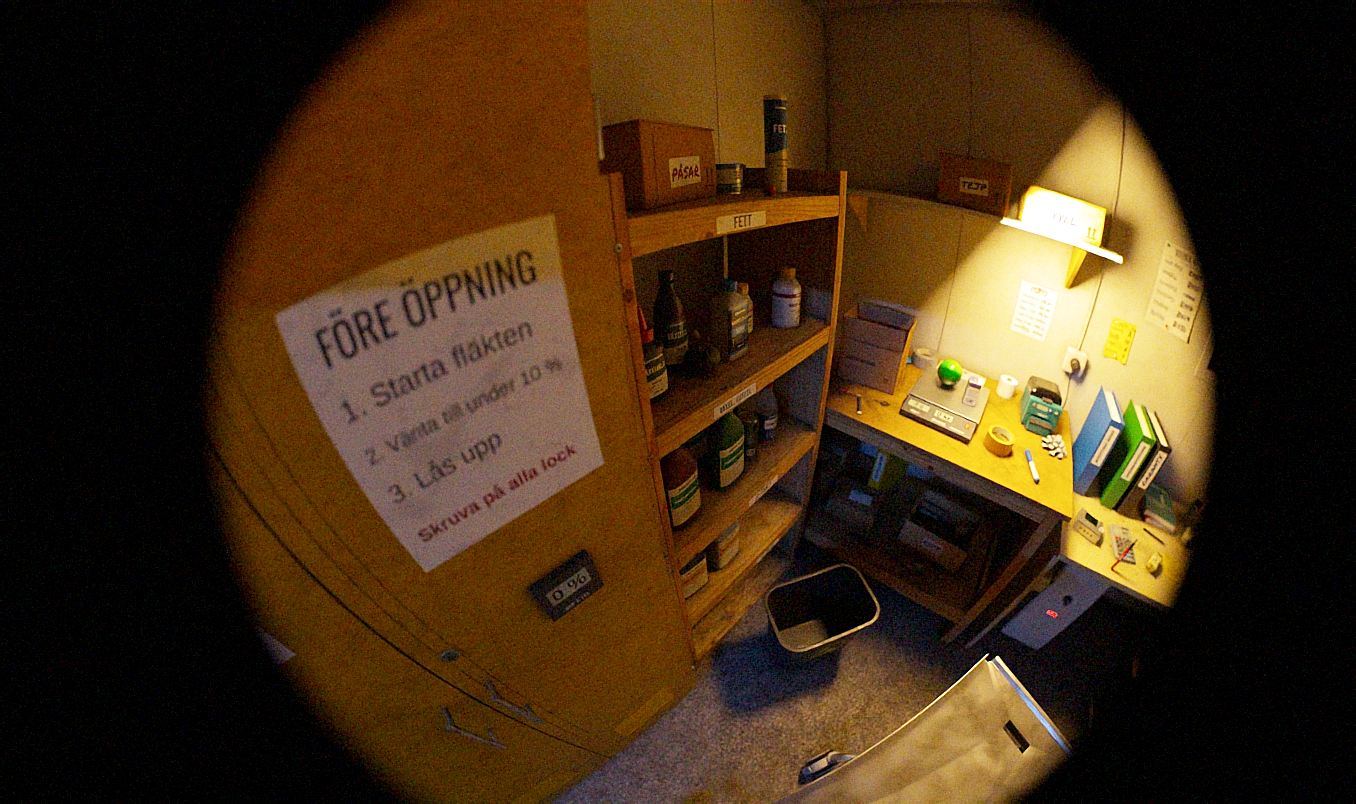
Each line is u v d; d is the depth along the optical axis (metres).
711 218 0.538
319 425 0.206
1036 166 0.831
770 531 1.293
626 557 0.578
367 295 0.213
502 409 0.343
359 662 0.258
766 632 1.398
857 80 1.112
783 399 1.248
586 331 0.388
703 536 0.874
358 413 0.233
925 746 0.377
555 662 0.532
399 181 0.199
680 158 0.566
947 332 1.368
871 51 1.004
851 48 1.045
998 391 1.186
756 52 0.899
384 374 0.244
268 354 0.158
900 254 1.374
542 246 0.316
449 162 0.222
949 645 1.206
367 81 0.140
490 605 0.399
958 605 1.136
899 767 0.359
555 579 0.455
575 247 0.342
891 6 0.836
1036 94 0.693
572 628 0.536
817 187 0.840
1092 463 0.842
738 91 0.925
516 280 0.310
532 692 0.511
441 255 0.250
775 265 1.040
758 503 1.406
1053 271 0.950
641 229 0.458
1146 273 0.669
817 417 1.150
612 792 0.841
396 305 0.235
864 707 1.069
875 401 1.195
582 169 0.312
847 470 1.783
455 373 0.295
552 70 0.243
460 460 0.323
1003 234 1.037
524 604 0.443
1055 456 0.884
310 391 0.194
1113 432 0.759
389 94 0.159
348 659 0.246
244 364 0.142
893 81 1.024
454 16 0.158
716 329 0.800
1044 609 0.945
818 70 1.133
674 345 0.767
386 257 0.215
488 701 0.436
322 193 0.156
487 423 0.335
